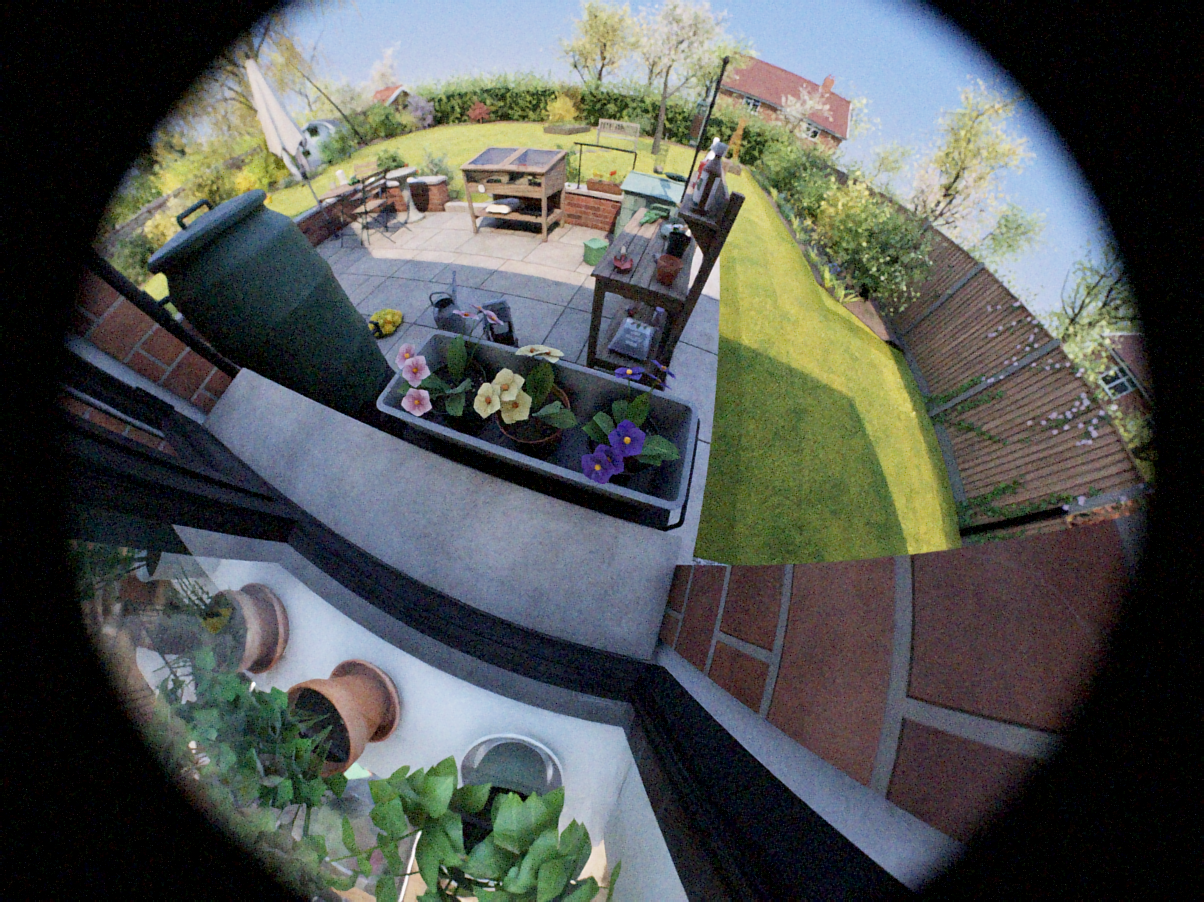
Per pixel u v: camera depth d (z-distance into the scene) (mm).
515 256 2336
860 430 2079
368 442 336
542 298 2069
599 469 265
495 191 2042
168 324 331
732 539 1515
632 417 343
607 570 314
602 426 305
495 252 2349
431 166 2533
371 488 311
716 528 1533
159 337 165
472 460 412
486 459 415
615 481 400
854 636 81
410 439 411
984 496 1589
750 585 174
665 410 387
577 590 300
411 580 294
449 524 310
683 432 368
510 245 2433
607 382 372
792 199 5380
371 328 1650
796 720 84
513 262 2283
